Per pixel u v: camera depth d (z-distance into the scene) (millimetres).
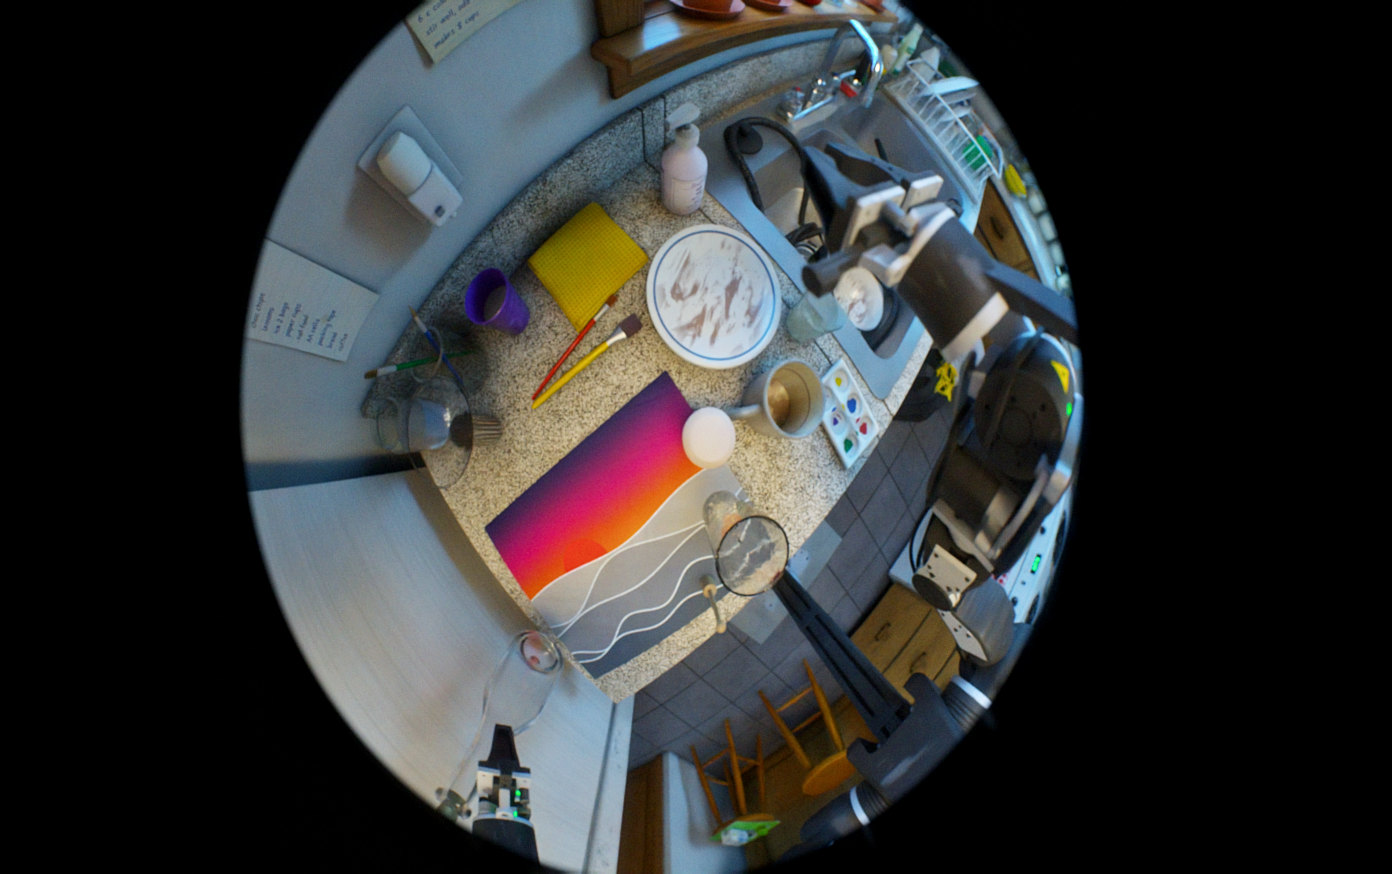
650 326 400
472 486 385
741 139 408
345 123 81
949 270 83
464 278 325
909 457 1284
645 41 193
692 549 376
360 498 290
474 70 144
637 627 367
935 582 160
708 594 346
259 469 125
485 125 203
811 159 130
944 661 568
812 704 1180
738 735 1174
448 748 158
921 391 930
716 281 389
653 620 368
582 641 365
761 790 767
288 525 139
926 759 94
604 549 376
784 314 401
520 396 394
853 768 574
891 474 1280
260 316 86
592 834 170
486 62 145
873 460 1286
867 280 544
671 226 411
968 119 474
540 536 377
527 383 395
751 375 395
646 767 1112
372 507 306
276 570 94
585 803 213
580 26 171
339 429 269
